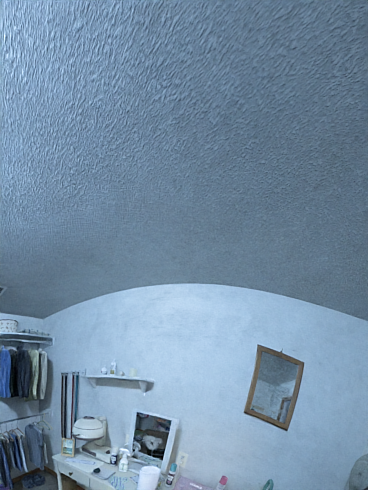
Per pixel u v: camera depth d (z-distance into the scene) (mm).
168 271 523
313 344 358
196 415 1105
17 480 2305
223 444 1071
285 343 489
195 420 1125
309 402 556
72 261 454
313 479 693
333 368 333
